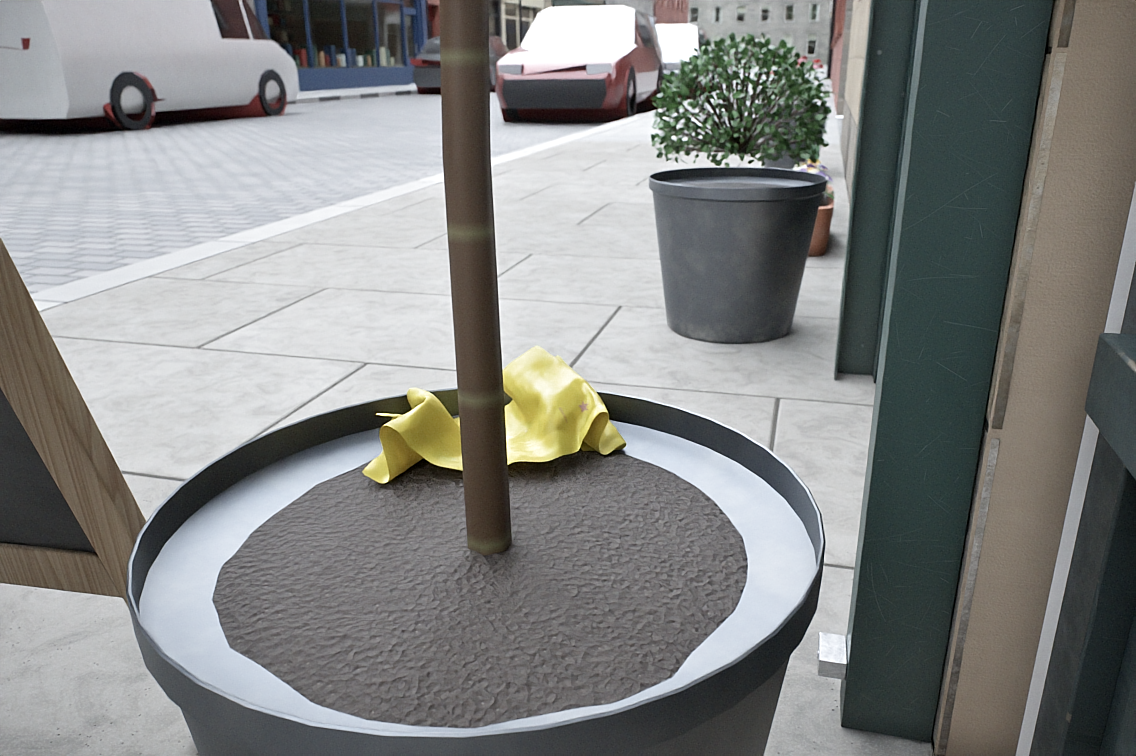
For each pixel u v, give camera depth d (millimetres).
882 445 765
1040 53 635
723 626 482
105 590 760
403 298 2497
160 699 925
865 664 843
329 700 428
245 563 546
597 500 619
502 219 3739
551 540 566
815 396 1736
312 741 369
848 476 1400
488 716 416
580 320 2265
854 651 841
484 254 484
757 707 456
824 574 1136
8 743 867
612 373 1875
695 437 689
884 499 782
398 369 1918
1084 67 618
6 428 657
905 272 712
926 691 835
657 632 473
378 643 466
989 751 821
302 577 530
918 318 721
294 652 462
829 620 1043
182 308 2419
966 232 689
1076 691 704
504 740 362
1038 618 765
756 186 2142
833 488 1362
